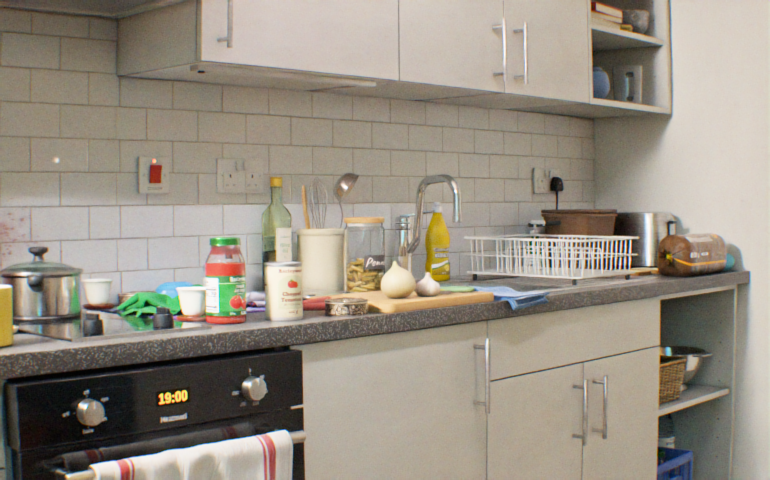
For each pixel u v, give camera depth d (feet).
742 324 11.578
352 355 7.234
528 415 8.678
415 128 10.520
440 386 7.887
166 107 8.425
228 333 6.395
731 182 11.616
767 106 11.279
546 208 12.109
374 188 10.130
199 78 8.396
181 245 8.566
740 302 11.588
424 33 8.998
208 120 8.729
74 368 5.636
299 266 7.036
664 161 12.182
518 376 8.568
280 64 7.875
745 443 11.573
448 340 7.939
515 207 11.694
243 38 7.619
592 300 9.192
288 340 6.737
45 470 5.426
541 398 8.801
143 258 8.305
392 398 7.522
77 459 5.569
